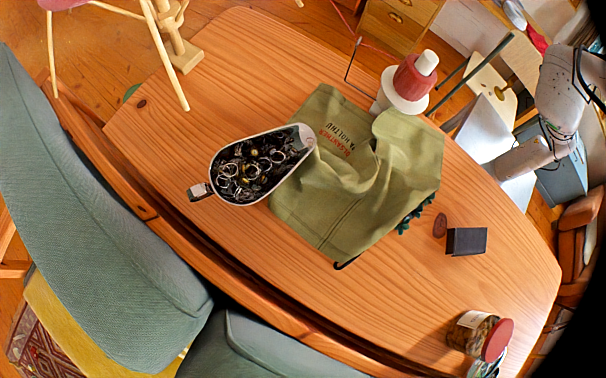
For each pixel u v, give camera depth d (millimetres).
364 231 342
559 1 479
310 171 342
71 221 160
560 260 770
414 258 335
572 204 865
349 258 330
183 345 148
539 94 172
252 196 345
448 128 881
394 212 334
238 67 452
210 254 382
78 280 138
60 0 150
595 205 467
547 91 155
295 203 356
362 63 1435
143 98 432
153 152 396
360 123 412
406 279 323
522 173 457
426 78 305
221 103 426
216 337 166
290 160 348
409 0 1061
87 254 150
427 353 267
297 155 338
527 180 550
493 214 350
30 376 606
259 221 361
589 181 777
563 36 609
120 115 420
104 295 138
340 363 263
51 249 143
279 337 276
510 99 858
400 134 401
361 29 1493
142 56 1459
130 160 392
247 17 499
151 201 411
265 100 428
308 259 341
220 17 500
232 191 348
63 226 156
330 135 395
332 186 356
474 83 875
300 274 334
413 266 330
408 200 329
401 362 367
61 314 562
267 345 189
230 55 462
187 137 405
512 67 595
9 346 673
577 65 78
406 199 331
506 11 686
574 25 451
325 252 339
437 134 406
